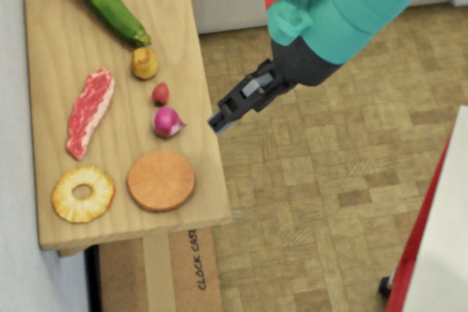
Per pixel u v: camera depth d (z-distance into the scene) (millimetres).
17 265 900
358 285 1919
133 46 1226
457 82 2205
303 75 895
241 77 2214
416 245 1658
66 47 1225
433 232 1206
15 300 860
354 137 2120
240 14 2236
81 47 1225
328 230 1989
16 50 1123
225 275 1932
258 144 2109
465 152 1274
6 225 870
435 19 2312
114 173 1118
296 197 2034
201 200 1098
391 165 2079
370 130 2130
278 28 834
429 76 2215
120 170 1121
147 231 1084
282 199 2031
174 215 1087
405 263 1725
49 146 1140
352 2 829
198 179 1114
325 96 2183
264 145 2108
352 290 1913
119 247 1637
